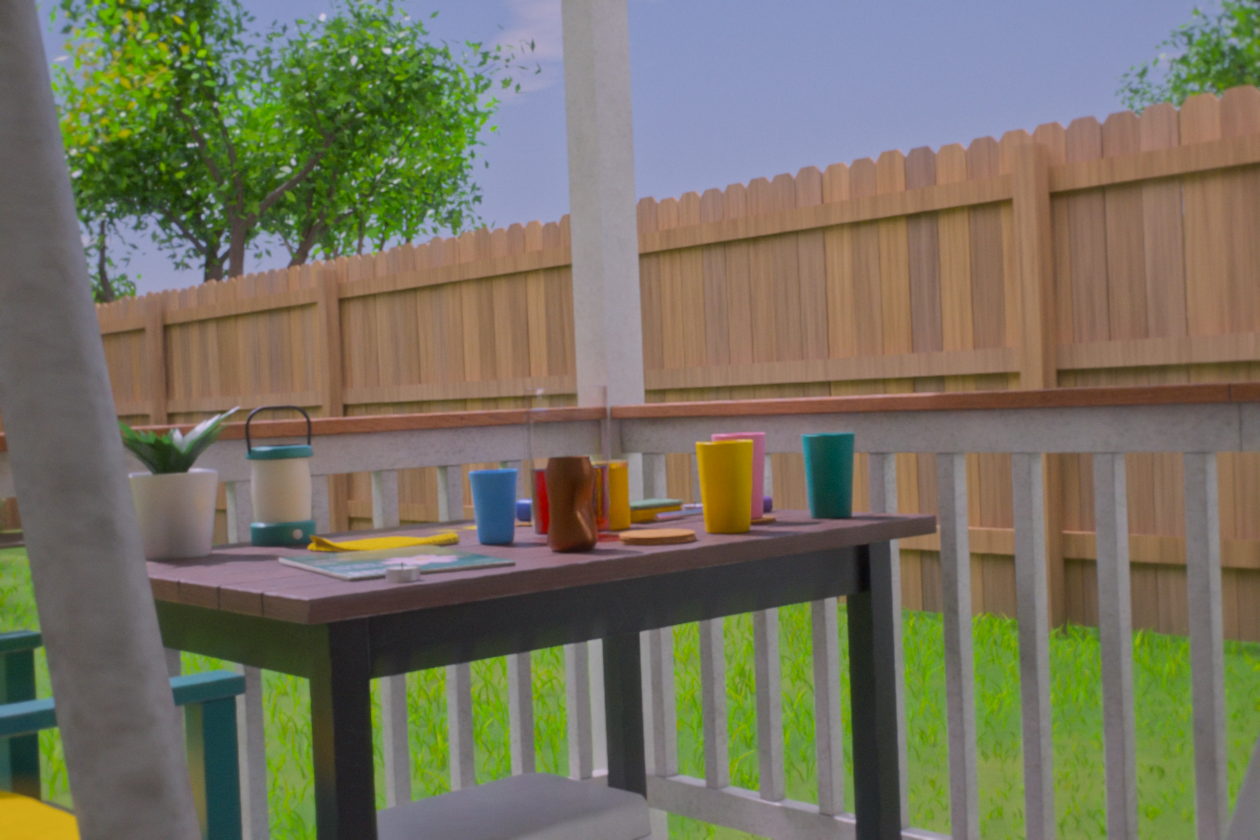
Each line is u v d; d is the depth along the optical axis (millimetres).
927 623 5791
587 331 2869
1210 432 1972
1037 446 2169
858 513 2346
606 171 2839
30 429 180
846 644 5285
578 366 2893
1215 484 1999
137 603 178
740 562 2078
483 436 2674
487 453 2679
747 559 1998
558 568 1790
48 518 177
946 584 2303
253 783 2375
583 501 1946
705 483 2106
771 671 2597
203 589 1753
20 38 195
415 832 1984
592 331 2858
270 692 4823
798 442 2513
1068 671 4553
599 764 2894
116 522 180
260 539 2202
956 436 2274
